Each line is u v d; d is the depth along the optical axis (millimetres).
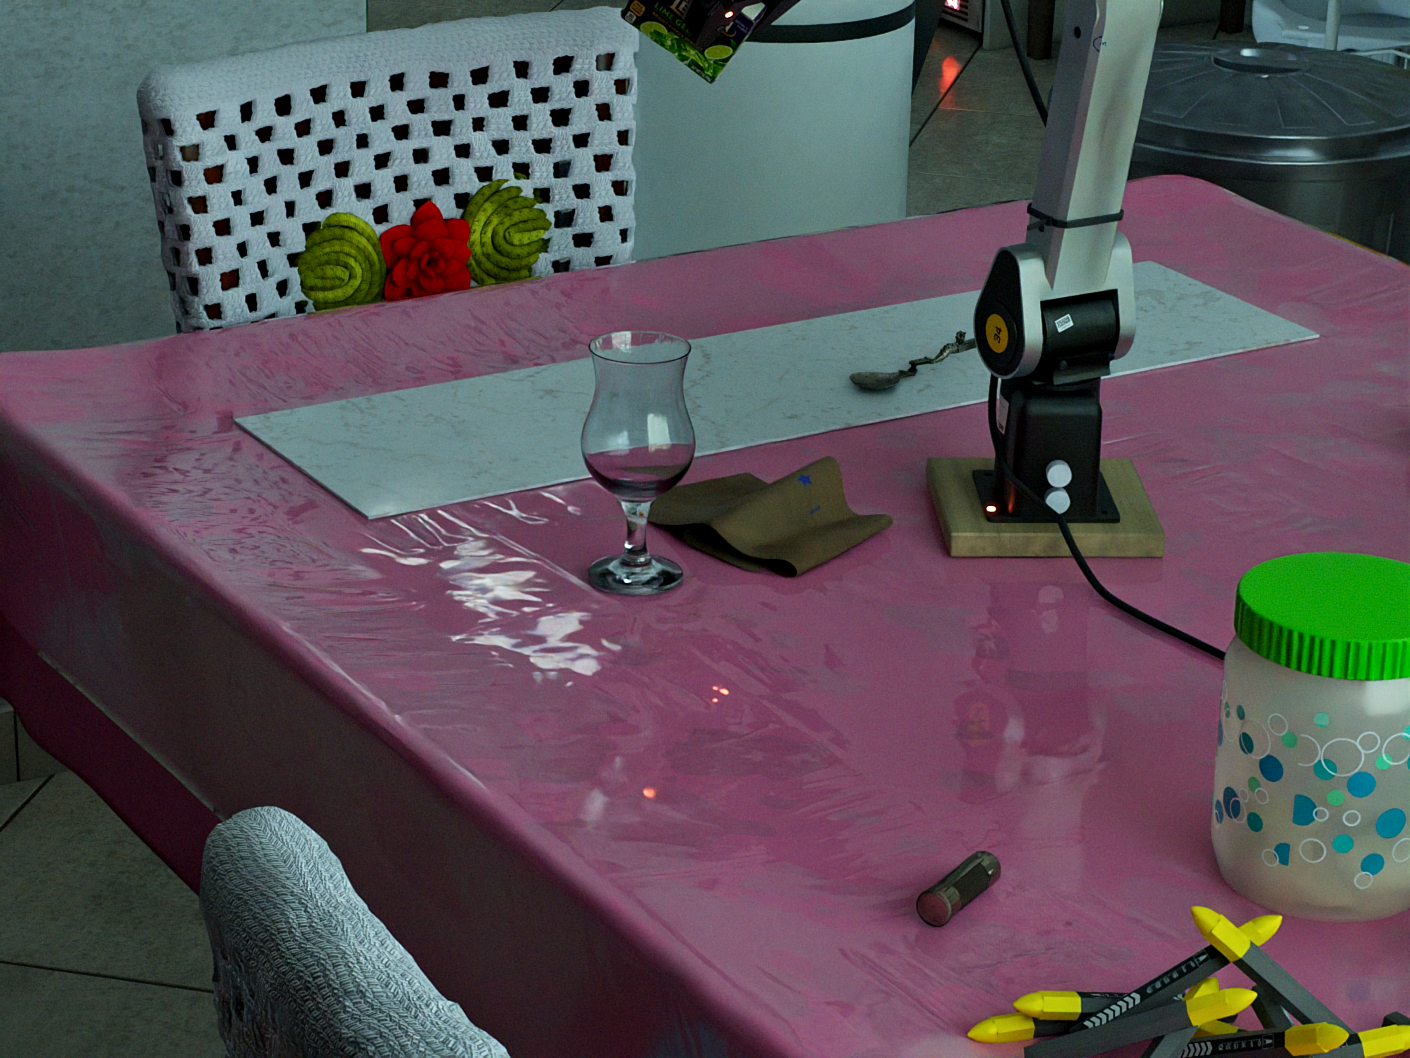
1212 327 2885
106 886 3619
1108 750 2154
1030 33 6783
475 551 2417
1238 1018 1859
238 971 1562
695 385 2724
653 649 2274
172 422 2627
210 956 3490
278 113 2838
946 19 6926
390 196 2909
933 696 2220
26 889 3608
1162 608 2358
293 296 2867
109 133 3651
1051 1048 1795
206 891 1586
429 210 2922
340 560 2391
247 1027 1566
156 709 2478
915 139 6257
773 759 2130
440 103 2914
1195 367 2804
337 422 2630
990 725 2183
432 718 2141
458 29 2917
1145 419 2692
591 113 2972
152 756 2498
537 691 2208
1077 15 2320
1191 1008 1770
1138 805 2086
